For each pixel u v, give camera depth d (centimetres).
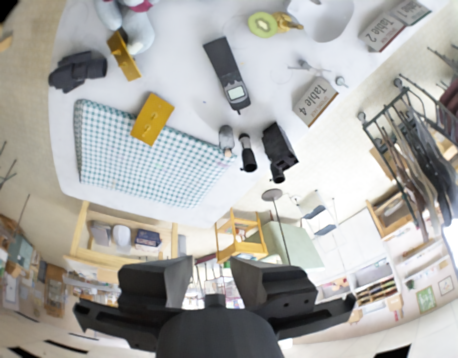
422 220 80.8
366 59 33.6
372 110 130.4
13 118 49.2
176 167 54.0
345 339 260.1
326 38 27.6
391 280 240.5
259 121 47.4
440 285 161.2
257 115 45.7
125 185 53.1
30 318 162.5
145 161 49.3
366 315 253.4
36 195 124.5
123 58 24.1
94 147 39.6
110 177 49.4
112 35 19.0
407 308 196.3
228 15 24.5
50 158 100.3
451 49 60.6
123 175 51.2
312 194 225.8
